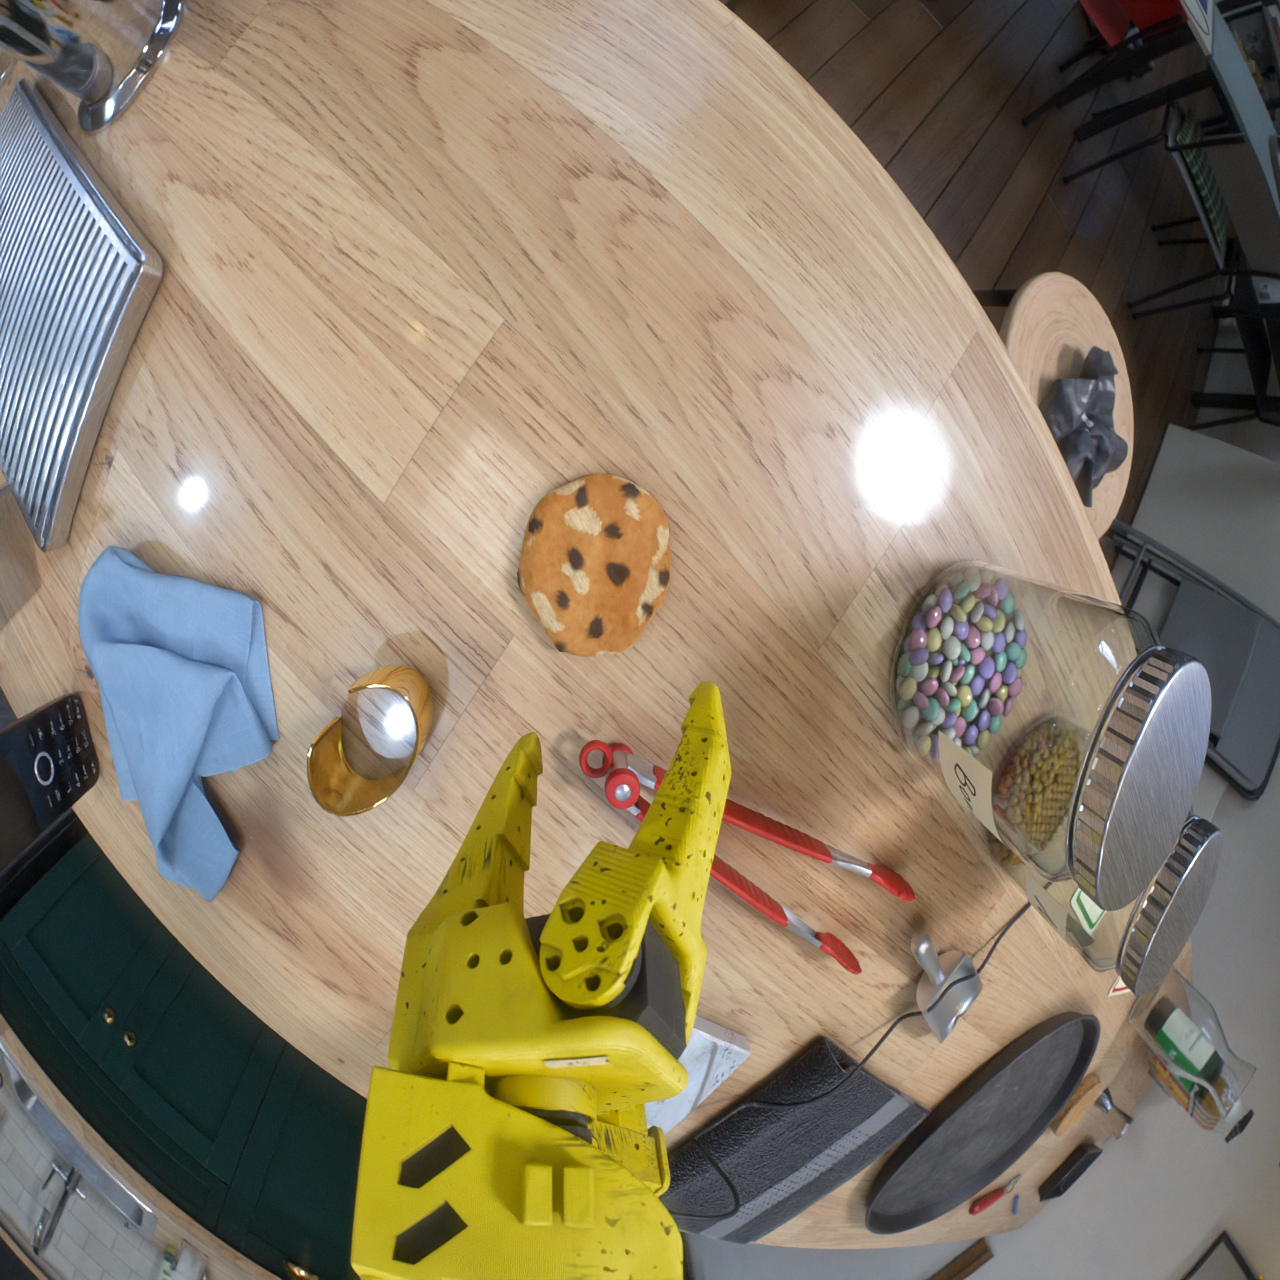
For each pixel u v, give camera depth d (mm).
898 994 325
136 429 202
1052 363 529
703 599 253
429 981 104
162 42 142
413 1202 63
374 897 265
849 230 227
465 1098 81
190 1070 776
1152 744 122
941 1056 354
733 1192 234
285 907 261
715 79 206
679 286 226
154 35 136
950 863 305
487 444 230
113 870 933
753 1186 349
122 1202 466
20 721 161
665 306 227
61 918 685
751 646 260
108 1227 385
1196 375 1301
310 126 187
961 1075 369
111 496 205
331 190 197
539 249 216
